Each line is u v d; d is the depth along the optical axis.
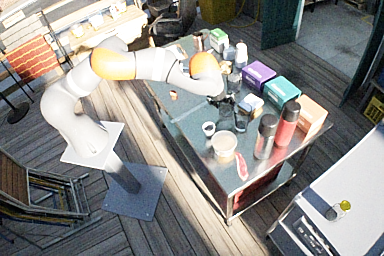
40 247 1.663
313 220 0.802
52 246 1.710
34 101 3.019
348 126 2.006
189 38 1.739
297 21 2.677
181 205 1.808
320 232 0.780
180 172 1.994
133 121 2.453
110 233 1.737
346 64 2.548
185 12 2.309
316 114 1.016
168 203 1.835
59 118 0.976
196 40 1.593
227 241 1.585
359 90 2.260
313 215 0.834
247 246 1.541
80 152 1.225
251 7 3.363
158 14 3.024
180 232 1.676
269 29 2.655
